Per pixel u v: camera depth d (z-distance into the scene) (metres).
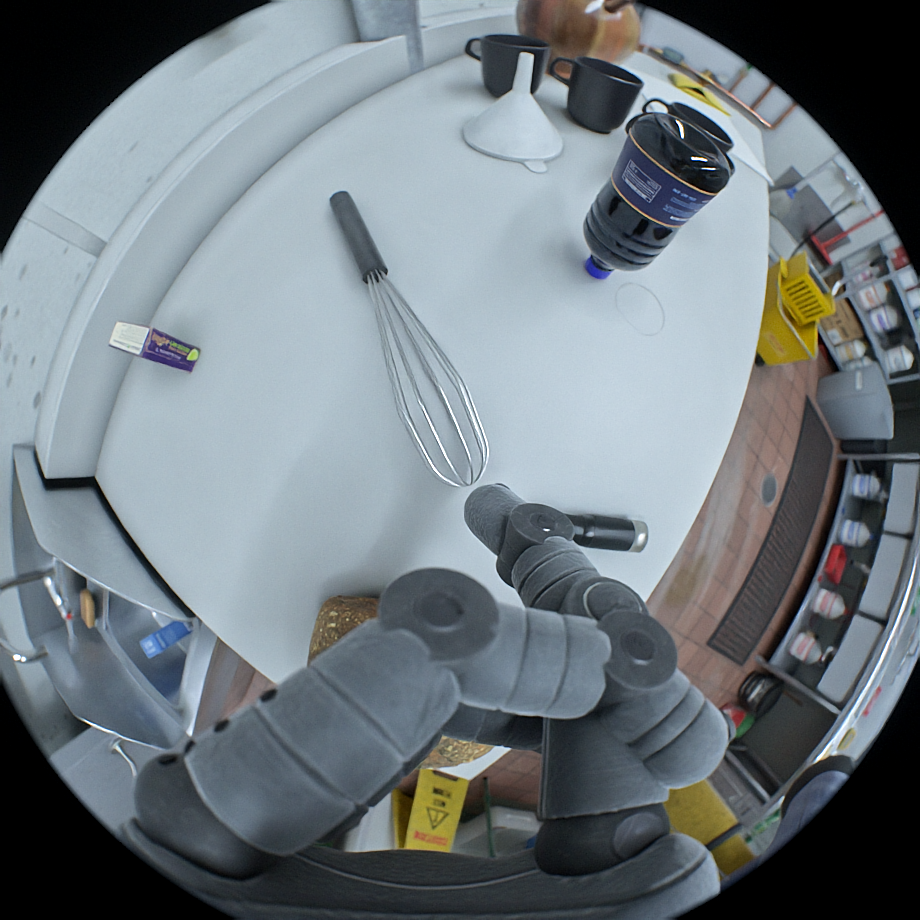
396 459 0.237
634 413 0.235
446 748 0.153
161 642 0.334
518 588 0.100
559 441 0.236
